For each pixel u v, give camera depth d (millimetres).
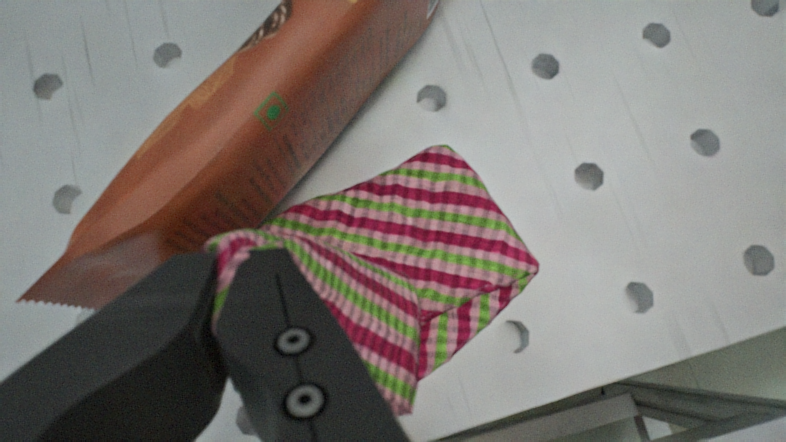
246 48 152
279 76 150
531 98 225
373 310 123
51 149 220
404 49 210
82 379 73
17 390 72
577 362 202
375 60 187
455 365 202
